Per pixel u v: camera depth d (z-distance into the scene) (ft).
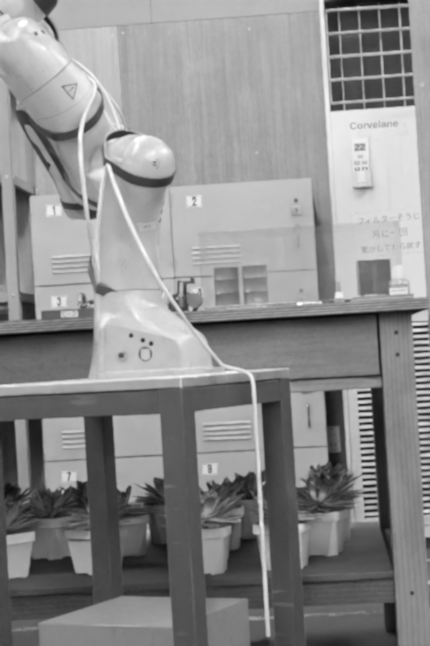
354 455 16.567
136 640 7.927
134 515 10.682
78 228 16.419
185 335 8.165
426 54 10.839
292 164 17.752
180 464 7.569
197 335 8.001
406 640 9.306
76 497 11.522
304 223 16.263
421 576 9.306
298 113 17.756
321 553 10.176
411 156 16.576
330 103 16.969
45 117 8.170
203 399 7.774
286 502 8.577
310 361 9.366
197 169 17.823
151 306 8.271
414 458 9.319
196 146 17.827
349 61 16.963
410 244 16.560
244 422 16.262
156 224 8.316
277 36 17.786
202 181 17.817
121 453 16.352
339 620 12.516
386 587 9.351
